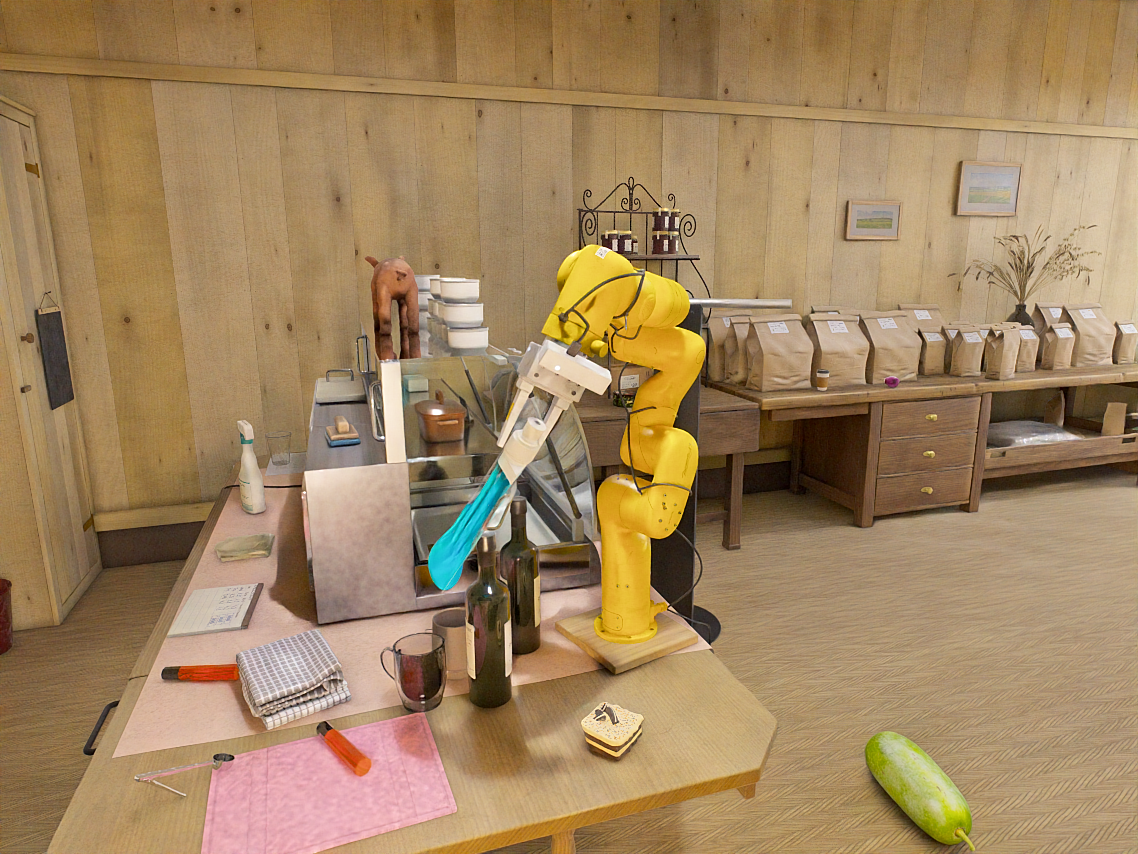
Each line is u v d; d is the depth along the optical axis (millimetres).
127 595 3256
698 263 4214
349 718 1195
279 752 1106
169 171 3315
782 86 4151
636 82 3890
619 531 1371
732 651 2758
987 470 4293
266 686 1180
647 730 1160
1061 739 2242
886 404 3894
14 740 2270
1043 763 2136
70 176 3204
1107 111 4910
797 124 4228
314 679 1199
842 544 3783
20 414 2796
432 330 1786
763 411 4554
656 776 1056
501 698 1220
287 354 3628
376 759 1089
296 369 3656
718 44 3986
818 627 2933
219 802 1004
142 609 3123
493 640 1189
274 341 3598
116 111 3208
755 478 4601
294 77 3376
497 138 3728
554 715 1199
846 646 2788
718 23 3962
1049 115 4770
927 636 2857
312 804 1000
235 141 3373
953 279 4799
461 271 3808
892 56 4328
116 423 3457
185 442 3567
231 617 1521
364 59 3467
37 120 3128
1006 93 4631
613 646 1377
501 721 1185
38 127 3134
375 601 1513
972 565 3514
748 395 3756
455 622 1349
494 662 1199
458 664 1283
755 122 4145
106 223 3282
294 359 3643
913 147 4500
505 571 1354
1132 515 4179
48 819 1946
